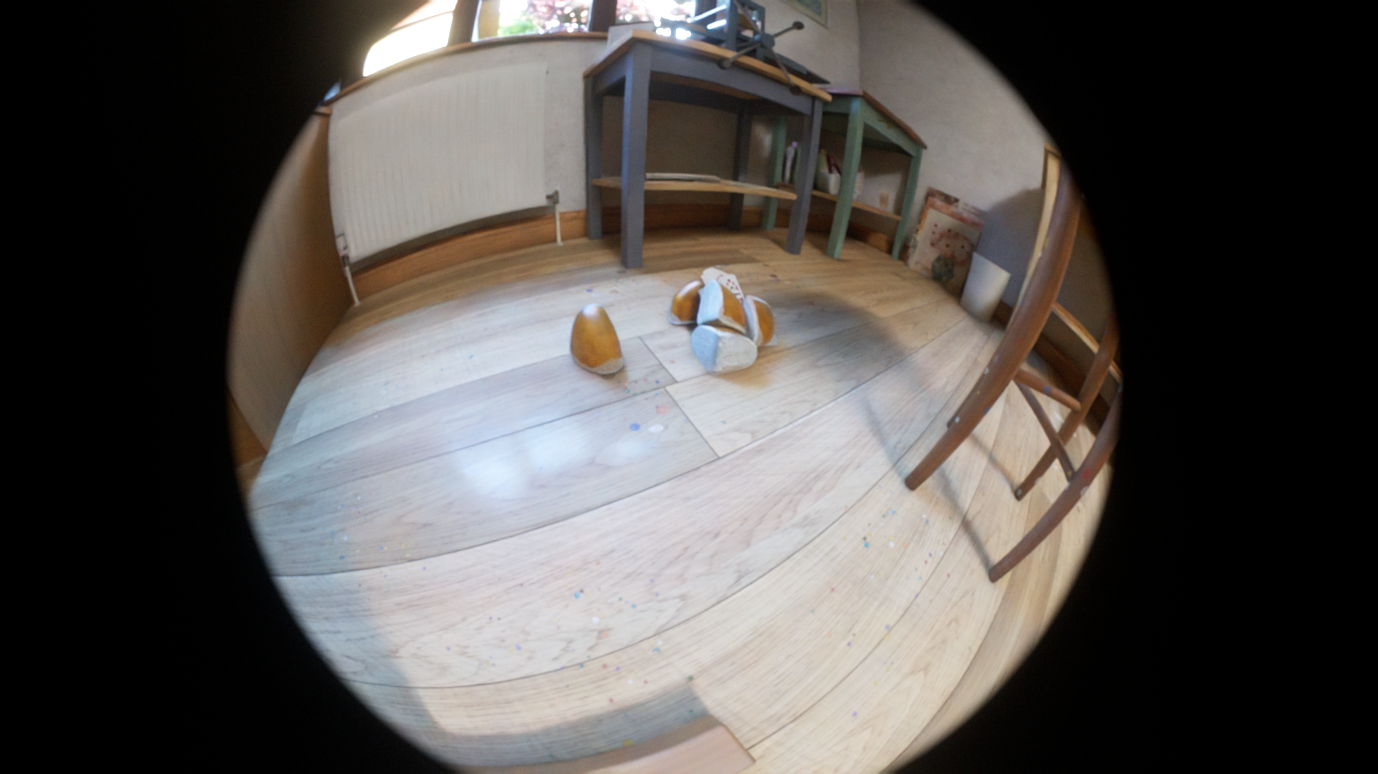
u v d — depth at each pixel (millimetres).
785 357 573
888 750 76
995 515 278
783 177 1478
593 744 123
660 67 548
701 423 432
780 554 287
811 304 784
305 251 400
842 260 1243
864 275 1109
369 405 393
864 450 400
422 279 886
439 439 367
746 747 124
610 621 227
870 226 1702
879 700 136
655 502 334
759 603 245
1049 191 308
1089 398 139
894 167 1346
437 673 137
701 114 1077
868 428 435
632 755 100
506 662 174
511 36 498
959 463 370
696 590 257
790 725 138
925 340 706
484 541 269
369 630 135
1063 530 190
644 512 324
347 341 557
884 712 121
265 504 147
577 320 491
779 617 232
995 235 932
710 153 1226
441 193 732
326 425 333
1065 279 569
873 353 615
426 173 659
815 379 525
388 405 401
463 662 159
